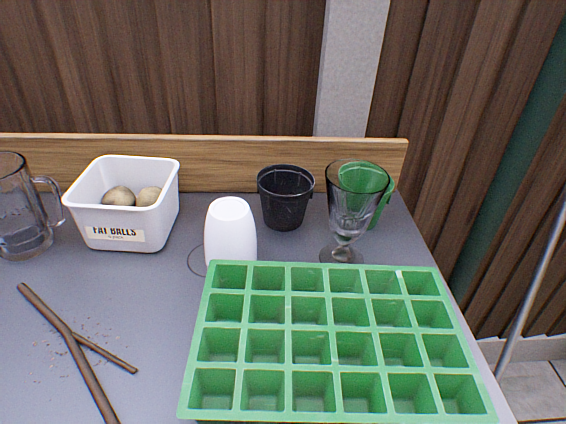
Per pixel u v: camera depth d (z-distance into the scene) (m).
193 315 0.529
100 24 0.662
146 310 0.531
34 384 0.439
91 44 0.678
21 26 0.650
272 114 0.779
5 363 0.457
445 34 0.711
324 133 0.776
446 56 0.739
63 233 0.645
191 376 0.408
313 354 0.485
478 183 0.931
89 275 0.576
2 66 0.692
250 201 0.747
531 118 0.646
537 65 0.765
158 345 0.490
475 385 0.420
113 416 0.407
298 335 0.468
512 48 0.730
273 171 0.694
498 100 0.796
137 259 0.608
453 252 1.074
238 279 0.557
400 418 0.385
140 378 0.454
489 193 0.757
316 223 0.704
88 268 0.586
